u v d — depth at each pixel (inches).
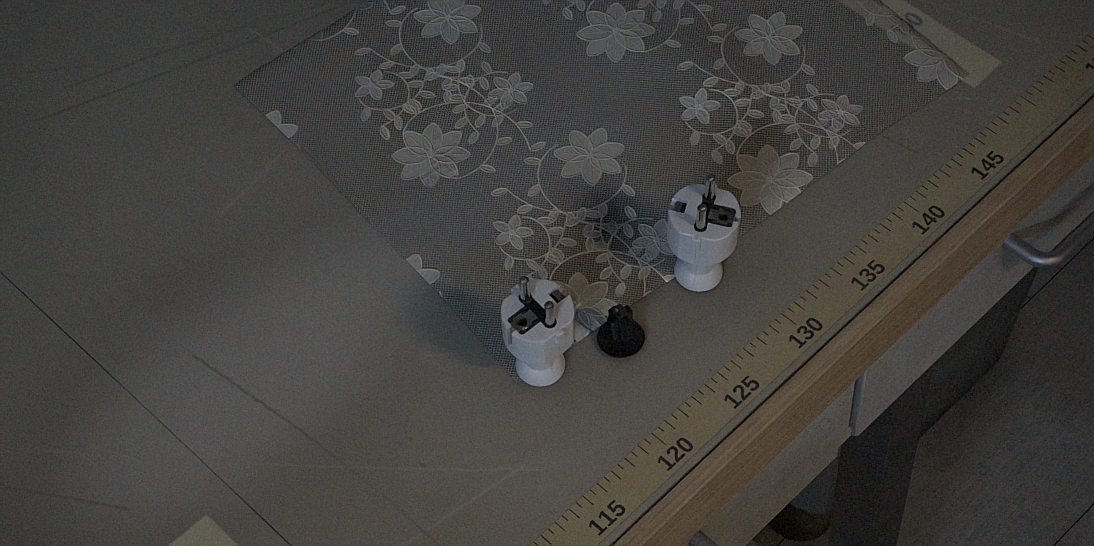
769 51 45.40
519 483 39.56
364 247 43.00
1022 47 45.11
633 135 44.32
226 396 41.07
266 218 43.57
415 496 39.53
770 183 43.34
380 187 43.89
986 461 79.21
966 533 77.51
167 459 40.31
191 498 39.78
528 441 40.09
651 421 40.19
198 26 46.81
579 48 45.83
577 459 39.80
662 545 39.55
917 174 43.30
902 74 44.84
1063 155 43.71
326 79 45.64
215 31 46.70
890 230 42.49
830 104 44.47
